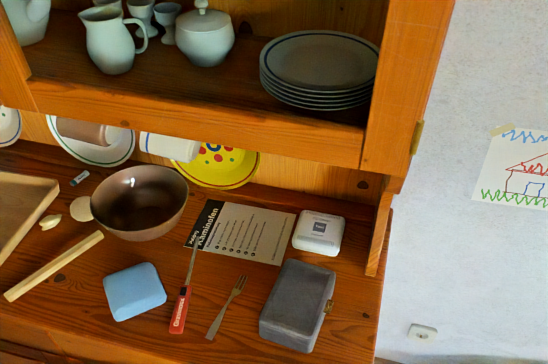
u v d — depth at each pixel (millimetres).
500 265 1163
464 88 863
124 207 1046
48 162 1185
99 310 880
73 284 922
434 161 995
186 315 875
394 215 1137
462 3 761
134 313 865
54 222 1025
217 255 978
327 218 1012
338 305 895
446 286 1274
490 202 1032
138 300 867
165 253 980
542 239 1069
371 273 927
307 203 1091
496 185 996
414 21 461
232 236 1013
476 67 829
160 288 890
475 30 786
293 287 856
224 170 1088
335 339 844
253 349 828
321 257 977
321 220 1008
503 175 973
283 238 1011
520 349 1390
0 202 1069
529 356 1403
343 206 1085
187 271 947
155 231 931
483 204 1042
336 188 1081
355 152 593
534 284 1180
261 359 815
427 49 477
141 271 914
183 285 905
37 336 956
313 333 790
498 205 1033
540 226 1044
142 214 1049
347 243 1005
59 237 1008
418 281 1290
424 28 463
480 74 836
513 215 1042
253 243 1000
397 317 1439
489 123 899
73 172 1159
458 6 766
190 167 1101
